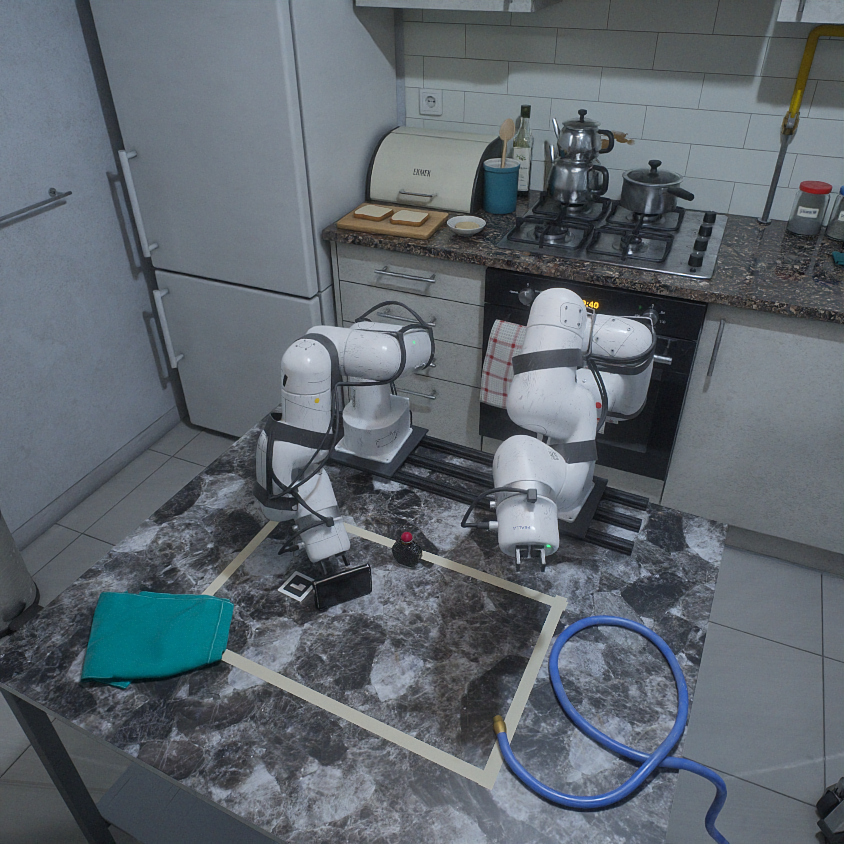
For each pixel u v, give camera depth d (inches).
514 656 44.21
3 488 88.09
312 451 45.41
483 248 80.69
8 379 85.33
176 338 102.86
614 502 55.67
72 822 64.37
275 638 45.49
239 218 86.68
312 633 45.78
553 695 41.98
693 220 86.69
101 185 91.40
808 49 75.70
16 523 91.04
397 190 92.36
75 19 82.82
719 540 52.20
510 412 37.47
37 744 48.32
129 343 101.96
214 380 104.32
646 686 42.40
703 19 79.53
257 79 75.86
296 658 44.25
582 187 85.53
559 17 85.24
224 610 46.61
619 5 82.09
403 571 50.03
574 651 44.47
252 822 36.25
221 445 110.18
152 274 103.07
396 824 36.10
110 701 41.94
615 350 40.14
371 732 40.19
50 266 87.16
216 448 109.57
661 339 75.58
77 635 45.83
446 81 94.65
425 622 46.40
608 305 75.99
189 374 105.90
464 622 46.37
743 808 64.82
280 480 44.84
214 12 73.82
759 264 76.27
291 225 84.09
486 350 85.34
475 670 43.42
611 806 36.73
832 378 72.11
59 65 82.27
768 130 82.62
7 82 77.10
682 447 83.35
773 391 75.33
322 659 44.17
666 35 81.77
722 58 80.74
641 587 48.63
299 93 77.51
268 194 83.09
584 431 37.22
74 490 98.06
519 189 94.26
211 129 81.55
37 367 88.69
